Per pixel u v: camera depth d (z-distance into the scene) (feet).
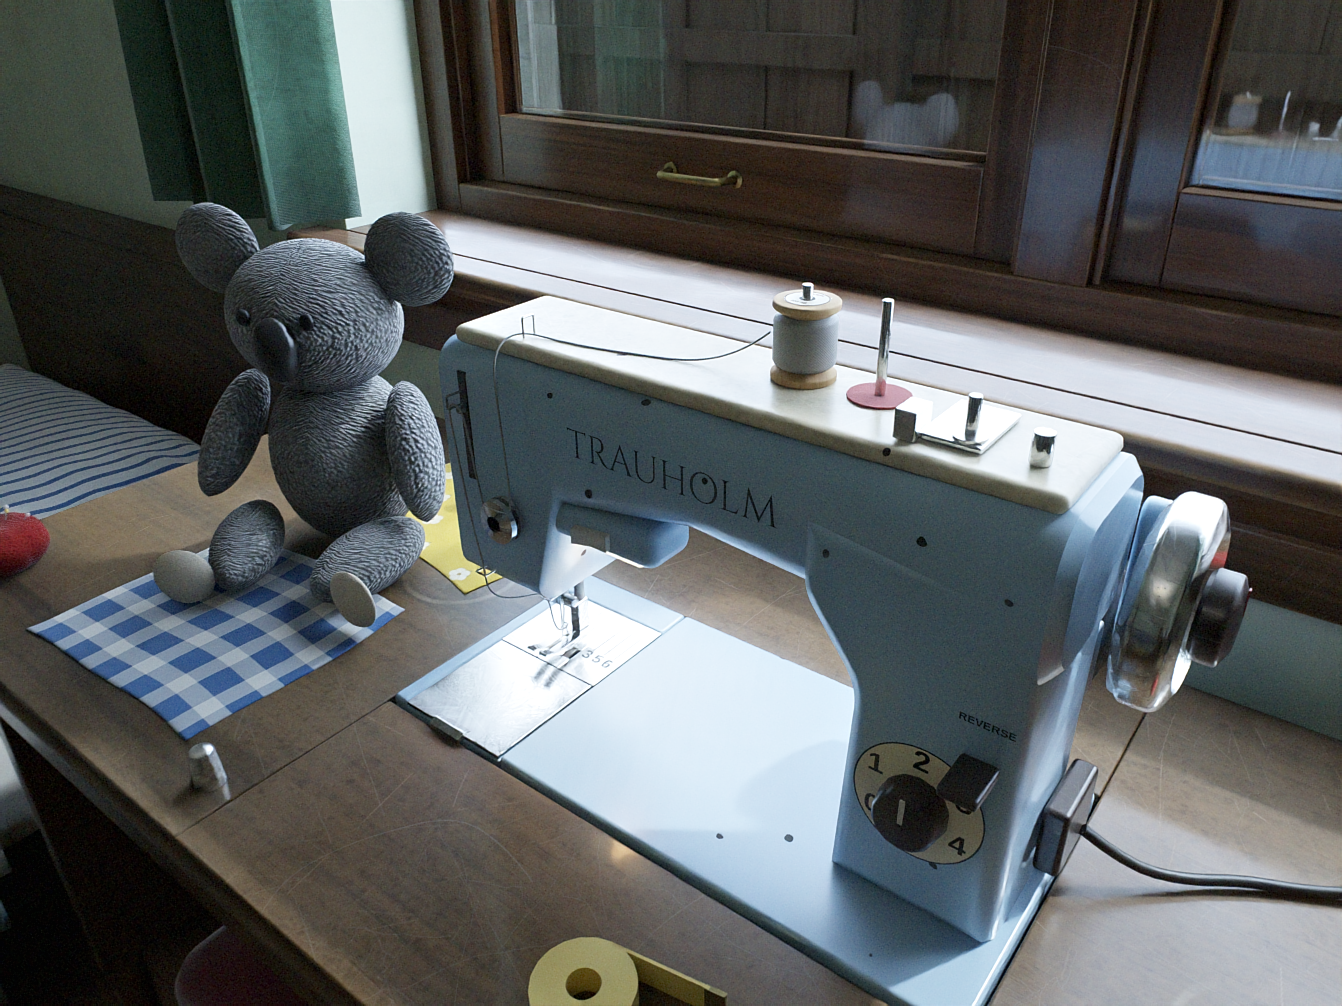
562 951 1.488
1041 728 1.366
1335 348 2.312
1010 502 1.255
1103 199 2.514
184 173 3.668
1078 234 2.566
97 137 4.648
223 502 2.849
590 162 3.588
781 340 1.497
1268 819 1.774
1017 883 1.571
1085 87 2.425
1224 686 2.336
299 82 3.083
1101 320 2.612
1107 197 2.526
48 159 5.049
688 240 3.329
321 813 1.803
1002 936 1.551
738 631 2.286
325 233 3.675
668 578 2.484
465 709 2.033
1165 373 2.382
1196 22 2.319
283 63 3.052
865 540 1.369
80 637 2.275
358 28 3.545
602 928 1.585
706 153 3.276
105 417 4.511
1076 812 1.543
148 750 1.950
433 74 3.758
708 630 2.267
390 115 3.748
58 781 2.893
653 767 1.883
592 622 2.298
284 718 2.031
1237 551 2.146
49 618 2.347
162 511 2.804
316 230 3.717
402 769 1.901
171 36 3.296
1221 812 1.790
